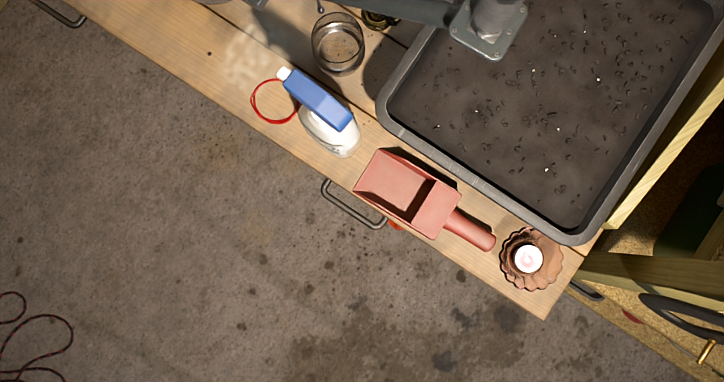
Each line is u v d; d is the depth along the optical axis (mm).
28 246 1776
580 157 844
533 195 843
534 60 852
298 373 1757
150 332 1763
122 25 946
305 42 945
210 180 1786
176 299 1768
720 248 844
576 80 849
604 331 1764
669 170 1266
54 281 1770
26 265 1773
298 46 945
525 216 816
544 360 1759
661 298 738
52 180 1786
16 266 1773
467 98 847
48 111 1797
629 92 845
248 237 1777
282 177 1787
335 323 1764
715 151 1268
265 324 1764
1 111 1796
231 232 1778
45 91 1800
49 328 1763
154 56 944
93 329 1763
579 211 840
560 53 850
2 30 1809
